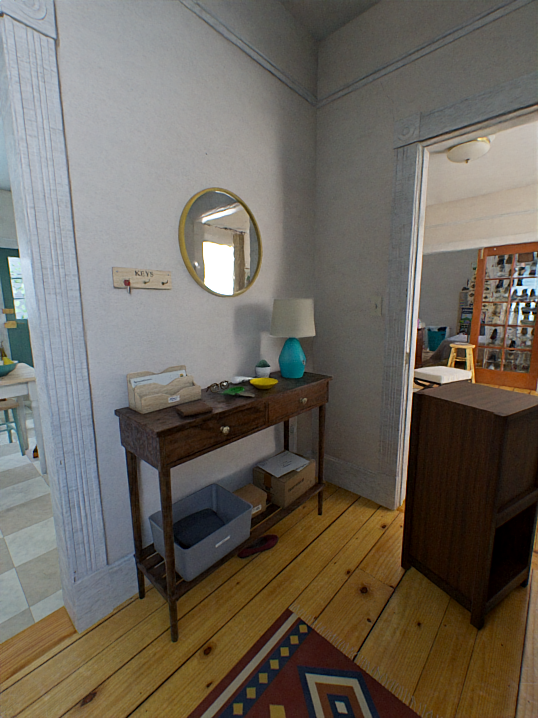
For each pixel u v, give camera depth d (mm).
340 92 1835
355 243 1899
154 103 1230
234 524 1329
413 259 1701
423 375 3870
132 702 998
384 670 1081
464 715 961
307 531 1746
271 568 1503
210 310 1528
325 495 2074
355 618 1261
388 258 1758
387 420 1879
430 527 1362
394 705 983
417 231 1695
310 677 1058
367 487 2028
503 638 1182
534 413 1183
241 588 1398
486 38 1380
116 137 1144
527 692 1017
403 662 1105
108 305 1184
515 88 1323
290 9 1688
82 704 994
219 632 1210
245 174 1599
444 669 1083
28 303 1088
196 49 1334
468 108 1438
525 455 1231
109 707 986
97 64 1077
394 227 1721
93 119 1085
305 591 1381
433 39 1492
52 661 1115
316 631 1210
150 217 1265
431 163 3550
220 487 1561
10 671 1082
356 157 1831
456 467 1240
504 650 1141
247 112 1567
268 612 1288
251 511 1401
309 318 1633
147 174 1239
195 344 1485
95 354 1168
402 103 1634
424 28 1529
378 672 1075
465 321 8259
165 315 1358
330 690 1022
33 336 1098
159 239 1303
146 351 1312
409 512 1430
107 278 1171
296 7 1677
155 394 1247
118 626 1235
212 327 1547
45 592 1384
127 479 1310
